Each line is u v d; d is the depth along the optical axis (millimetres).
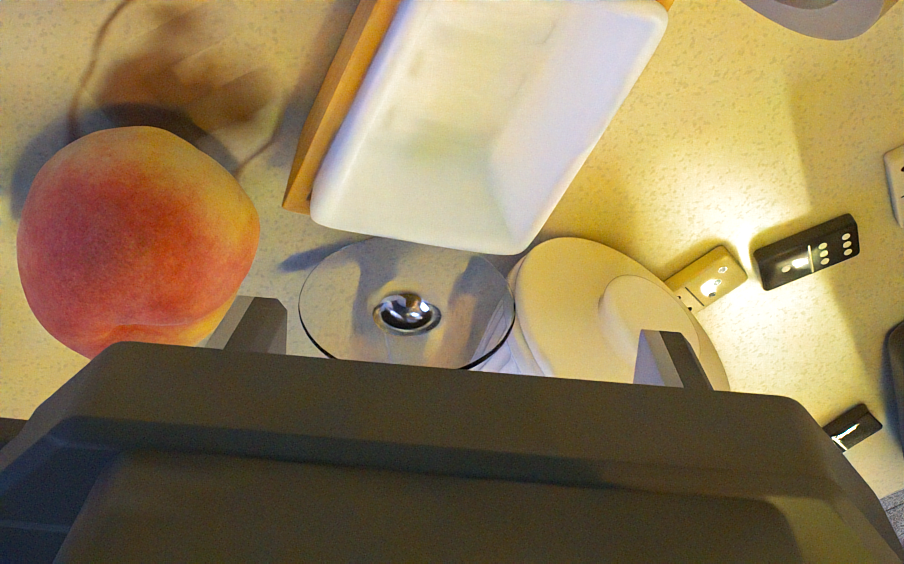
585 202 558
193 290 433
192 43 455
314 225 531
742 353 663
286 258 540
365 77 436
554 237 569
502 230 494
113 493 147
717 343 652
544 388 175
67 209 426
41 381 557
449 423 164
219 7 447
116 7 436
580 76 459
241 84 471
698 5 496
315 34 465
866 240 622
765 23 510
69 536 142
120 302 428
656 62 512
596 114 457
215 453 157
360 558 139
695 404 174
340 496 151
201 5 445
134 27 445
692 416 171
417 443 158
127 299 428
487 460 158
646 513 152
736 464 160
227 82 469
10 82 448
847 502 159
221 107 476
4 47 438
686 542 147
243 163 497
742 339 654
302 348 582
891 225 618
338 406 166
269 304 237
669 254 595
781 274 611
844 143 570
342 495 151
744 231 596
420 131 475
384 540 143
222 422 159
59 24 437
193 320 442
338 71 446
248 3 449
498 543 144
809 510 158
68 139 470
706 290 607
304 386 170
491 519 149
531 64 468
